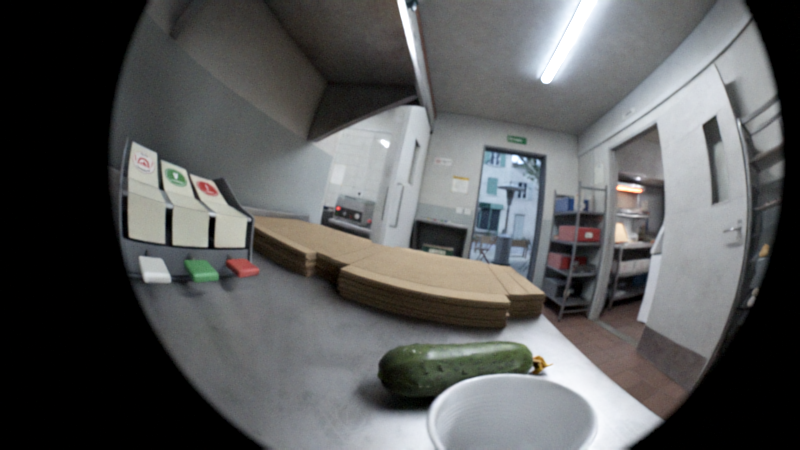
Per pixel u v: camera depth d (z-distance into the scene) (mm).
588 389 83
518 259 6394
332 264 314
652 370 416
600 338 1182
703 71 655
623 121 1886
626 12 939
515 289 322
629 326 1218
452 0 1349
